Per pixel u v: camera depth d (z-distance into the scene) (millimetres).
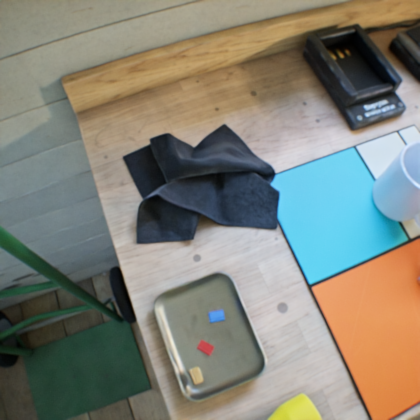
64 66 551
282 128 611
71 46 525
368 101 608
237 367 466
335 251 526
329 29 666
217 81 649
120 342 1323
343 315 491
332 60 606
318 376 463
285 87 645
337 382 460
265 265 521
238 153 568
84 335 1330
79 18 490
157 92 639
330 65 602
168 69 614
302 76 656
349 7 633
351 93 579
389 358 468
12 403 1237
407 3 670
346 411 446
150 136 603
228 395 455
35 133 651
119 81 596
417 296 500
